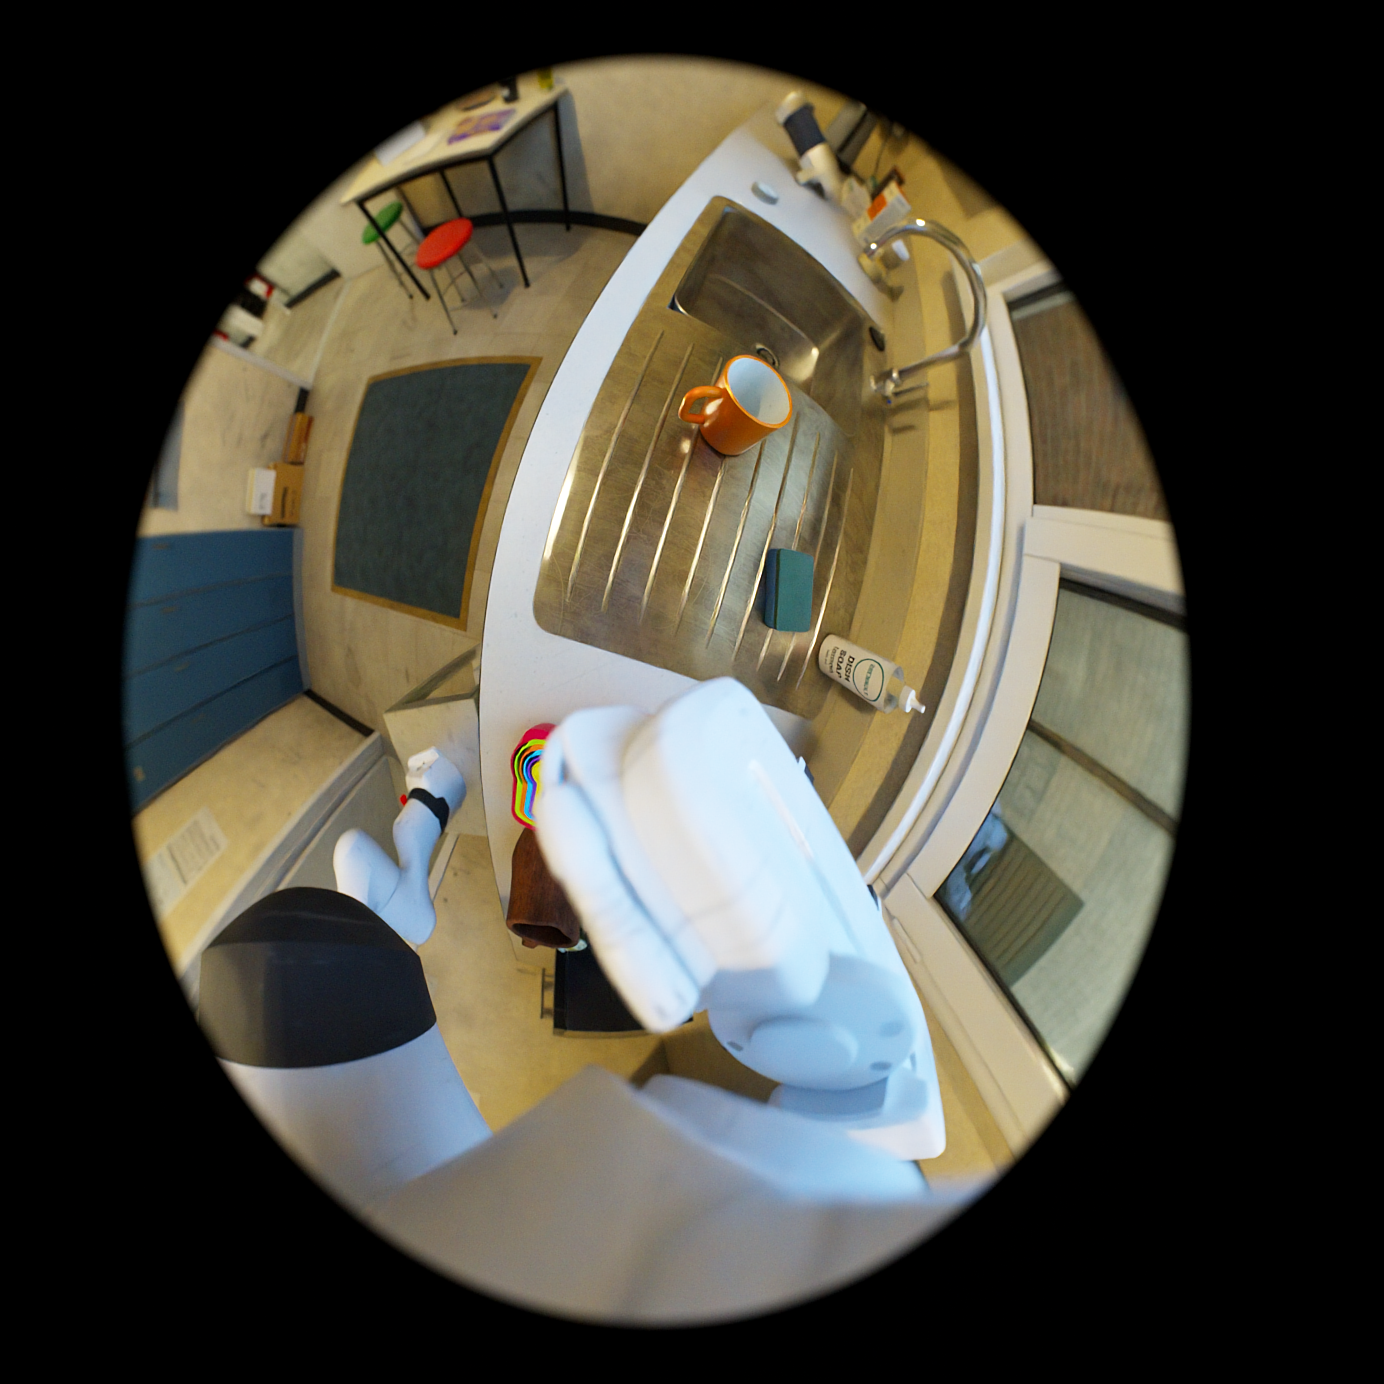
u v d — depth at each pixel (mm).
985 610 117
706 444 239
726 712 71
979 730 151
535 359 619
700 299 214
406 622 939
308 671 709
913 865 200
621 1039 509
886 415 216
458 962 499
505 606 271
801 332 241
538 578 266
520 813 309
